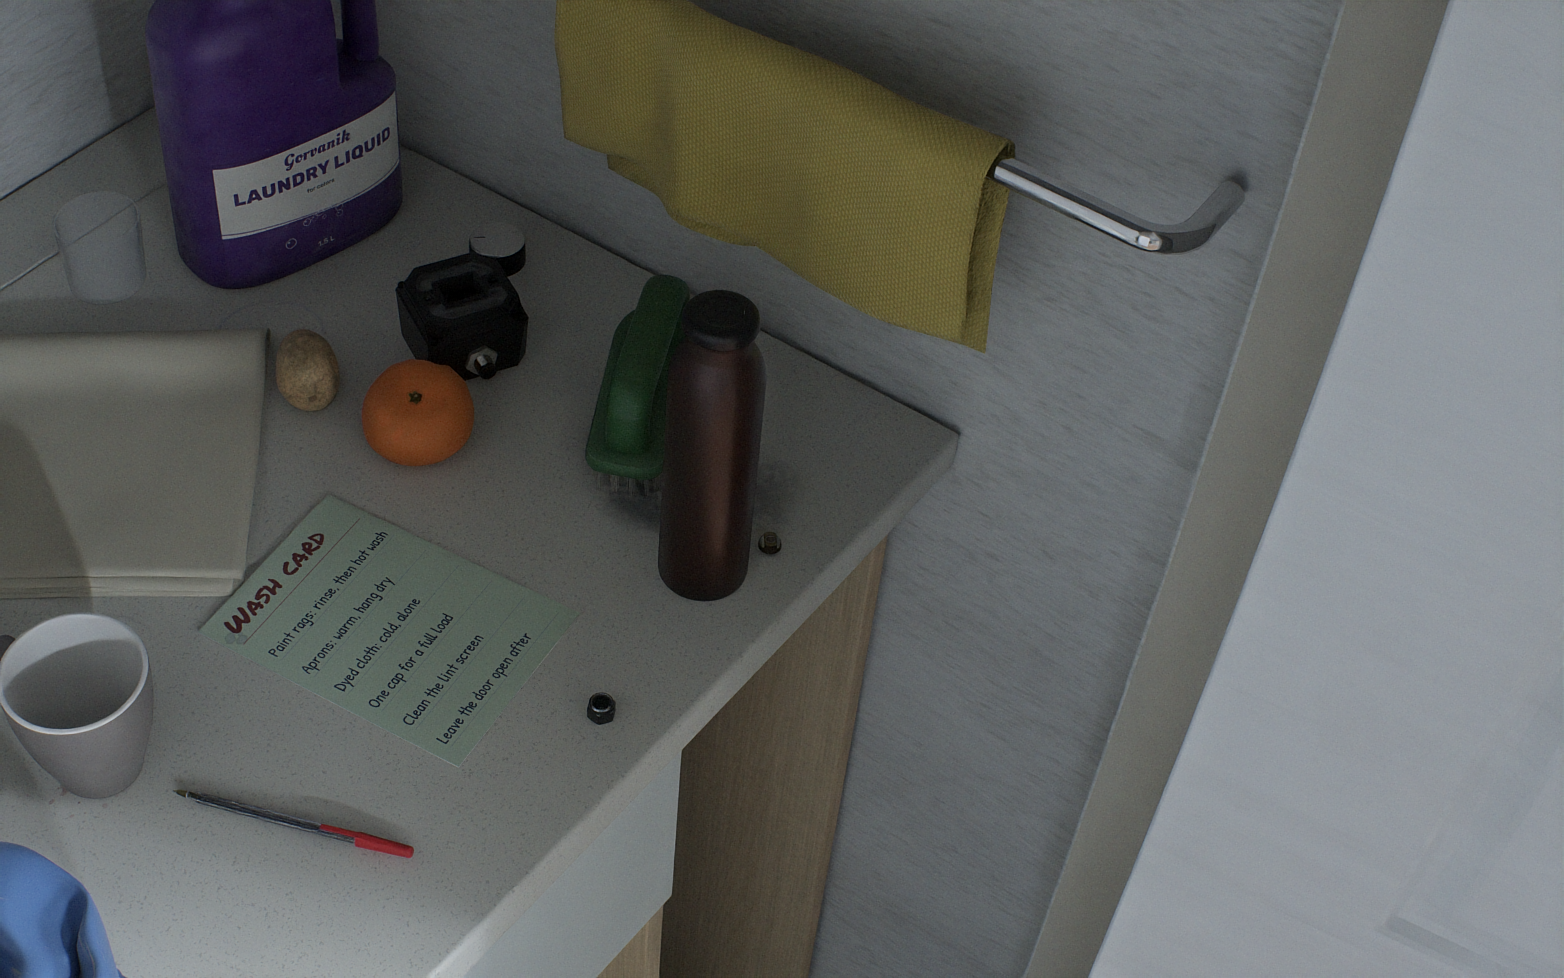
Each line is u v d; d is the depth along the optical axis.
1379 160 0.829
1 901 0.896
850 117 1.018
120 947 0.936
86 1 1.322
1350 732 0.833
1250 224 1.013
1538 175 0.624
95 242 1.312
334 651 1.076
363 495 1.163
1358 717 0.825
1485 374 0.684
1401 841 0.859
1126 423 1.152
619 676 1.081
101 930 0.909
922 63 1.085
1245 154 0.989
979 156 0.989
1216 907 0.957
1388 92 0.807
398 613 1.099
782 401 1.244
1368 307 0.694
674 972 1.869
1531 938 0.856
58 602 1.087
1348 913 0.908
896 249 1.050
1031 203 1.097
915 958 1.654
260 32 1.155
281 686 1.059
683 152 1.101
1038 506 1.239
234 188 1.220
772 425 1.228
